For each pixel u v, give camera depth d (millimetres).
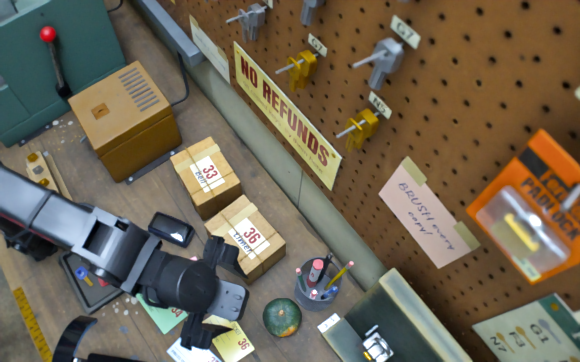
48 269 819
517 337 426
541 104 262
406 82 372
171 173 932
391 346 648
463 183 381
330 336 776
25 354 1556
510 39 255
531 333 400
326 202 761
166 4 842
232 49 676
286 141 703
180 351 764
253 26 515
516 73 266
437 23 301
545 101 258
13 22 725
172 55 1089
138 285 491
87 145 955
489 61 281
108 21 878
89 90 843
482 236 397
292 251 867
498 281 411
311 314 811
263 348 778
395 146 445
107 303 793
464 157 365
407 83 372
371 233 620
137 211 888
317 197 785
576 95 236
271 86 622
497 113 301
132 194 905
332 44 436
